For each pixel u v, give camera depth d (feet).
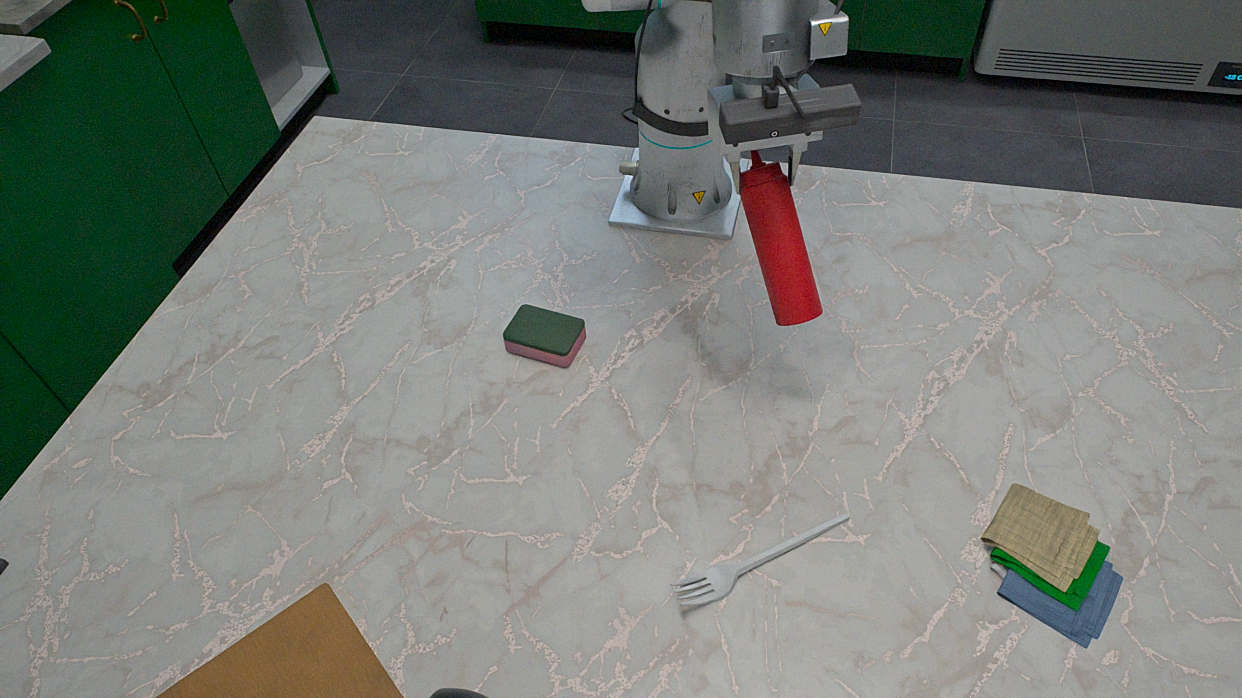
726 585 2.970
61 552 3.187
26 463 6.046
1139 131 9.241
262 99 8.915
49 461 3.468
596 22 10.445
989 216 4.226
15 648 2.945
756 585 2.987
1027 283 3.908
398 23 11.517
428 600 3.000
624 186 4.448
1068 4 9.035
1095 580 2.918
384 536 3.176
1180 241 4.051
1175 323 3.711
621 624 2.913
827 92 2.542
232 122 8.513
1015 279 3.929
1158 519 3.092
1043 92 9.807
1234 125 9.243
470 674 2.820
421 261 4.178
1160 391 3.472
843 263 4.046
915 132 9.397
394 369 3.720
